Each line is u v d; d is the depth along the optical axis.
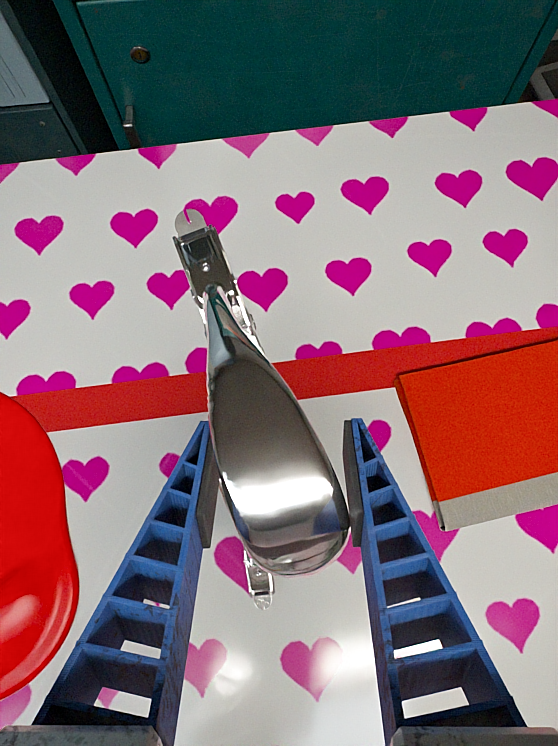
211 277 0.200
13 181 0.464
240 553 0.378
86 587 0.373
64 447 0.400
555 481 0.372
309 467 0.132
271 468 0.132
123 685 0.104
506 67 0.741
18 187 0.462
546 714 0.348
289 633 0.363
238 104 0.761
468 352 0.415
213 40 0.658
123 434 0.402
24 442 0.397
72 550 0.379
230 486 0.132
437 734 0.082
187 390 0.410
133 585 0.116
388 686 0.092
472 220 0.446
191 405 0.407
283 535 0.132
